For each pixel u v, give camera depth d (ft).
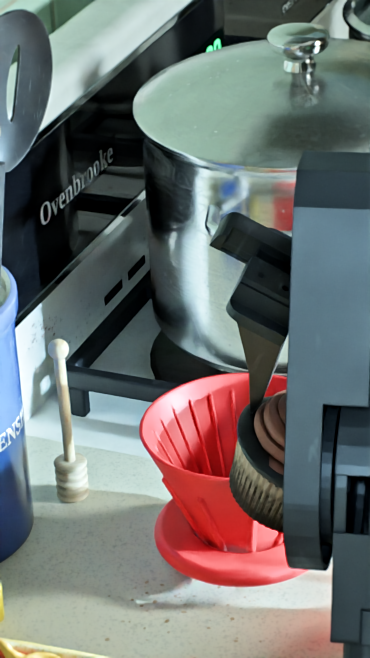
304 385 1.735
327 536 1.800
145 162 4.338
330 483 1.768
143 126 4.243
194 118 4.187
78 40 4.530
